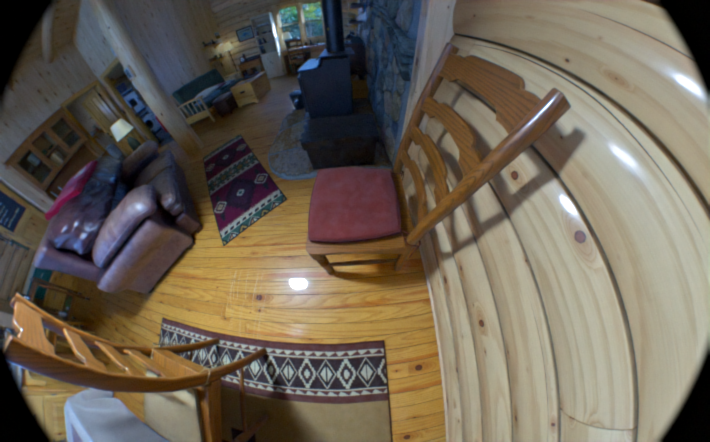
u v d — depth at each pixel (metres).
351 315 0.900
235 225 1.231
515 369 0.270
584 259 0.161
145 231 0.670
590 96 0.103
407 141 0.645
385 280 0.999
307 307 0.926
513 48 0.215
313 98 1.252
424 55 0.478
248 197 1.380
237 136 2.028
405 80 0.728
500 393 0.293
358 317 0.893
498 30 0.215
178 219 0.985
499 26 0.204
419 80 0.574
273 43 3.293
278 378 0.699
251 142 1.893
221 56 2.870
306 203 1.320
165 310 0.842
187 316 0.844
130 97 1.934
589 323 0.125
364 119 1.309
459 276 0.649
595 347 0.099
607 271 0.117
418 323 0.857
